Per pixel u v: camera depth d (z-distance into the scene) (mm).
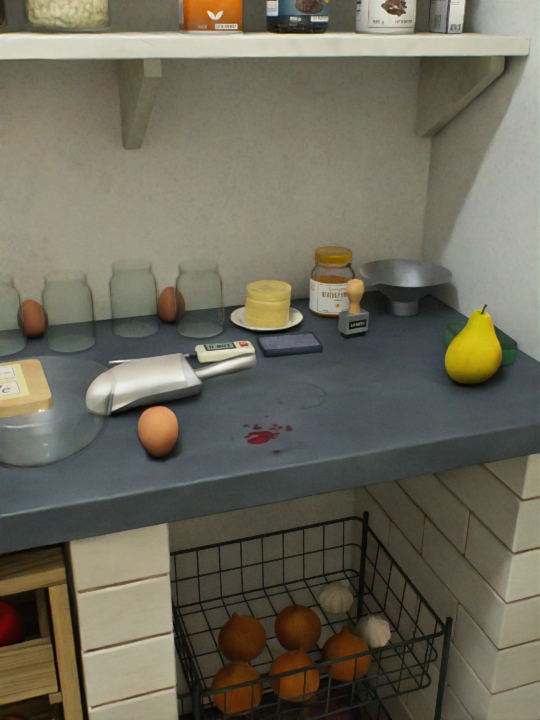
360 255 1339
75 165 1133
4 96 1070
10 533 761
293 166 1240
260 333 1181
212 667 1583
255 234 1263
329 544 1560
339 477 866
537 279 1085
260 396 987
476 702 1178
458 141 1226
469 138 1197
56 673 923
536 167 1058
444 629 1141
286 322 1200
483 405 970
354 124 1247
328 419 933
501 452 931
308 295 1335
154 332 1181
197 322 1221
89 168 1141
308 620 1224
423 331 1194
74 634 1065
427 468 902
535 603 1089
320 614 1624
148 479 810
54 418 930
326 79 1205
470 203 1215
